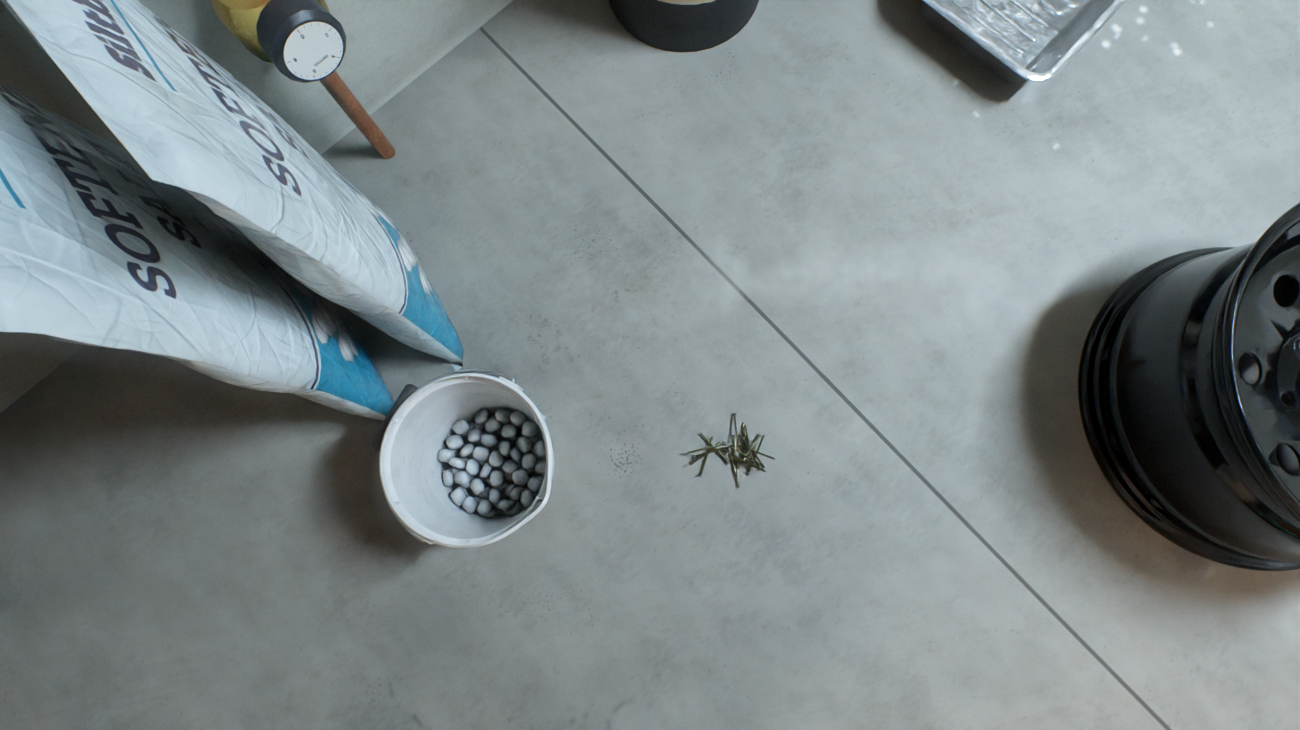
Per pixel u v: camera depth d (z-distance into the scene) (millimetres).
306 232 486
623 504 856
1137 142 929
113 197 492
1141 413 786
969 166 927
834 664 818
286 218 456
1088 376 861
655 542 847
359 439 876
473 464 804
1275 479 624
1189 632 817
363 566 848
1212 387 702
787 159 933
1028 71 879
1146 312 817
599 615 833
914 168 928
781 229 916
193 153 370
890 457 860
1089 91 943
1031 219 912
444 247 919
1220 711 801
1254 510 707
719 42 960
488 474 805
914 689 812
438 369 890
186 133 381
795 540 844
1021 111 940
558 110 952
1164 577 829
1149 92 942
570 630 830
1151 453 785
